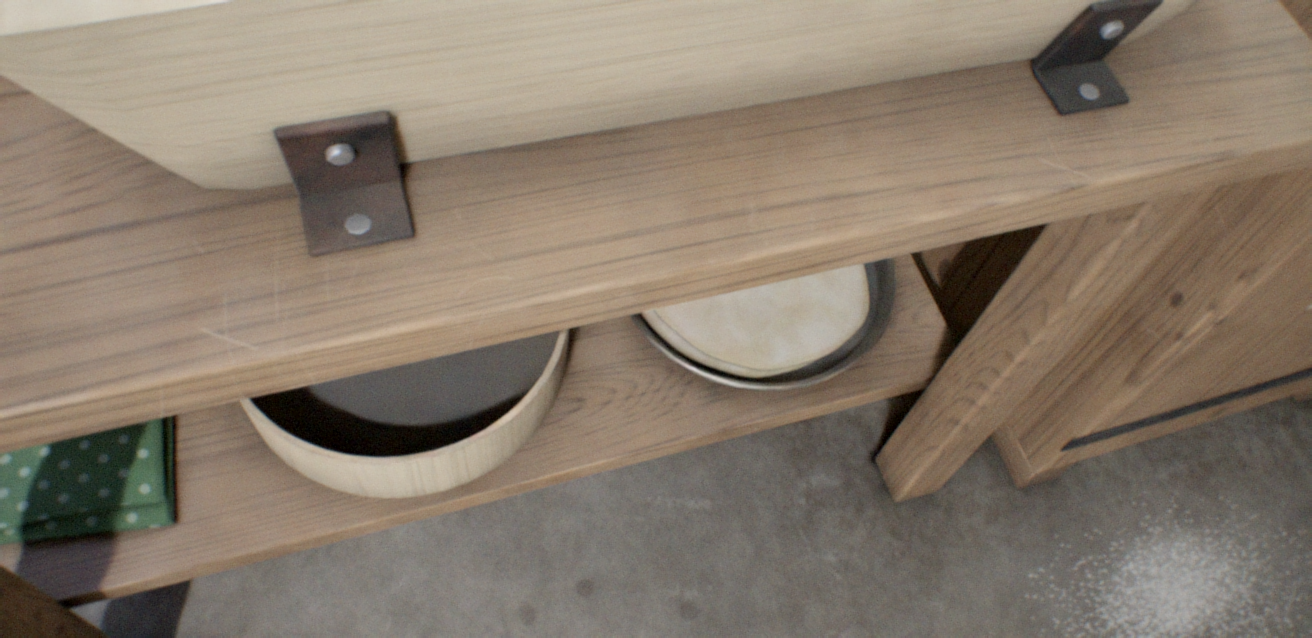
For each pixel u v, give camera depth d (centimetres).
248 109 32.6
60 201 37.9
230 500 73.3
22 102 40.0
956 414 81.7
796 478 97.4
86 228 37.5
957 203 43.4
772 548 93.6
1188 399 90.3
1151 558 97.8
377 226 38.7
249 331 36.3
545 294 38.6
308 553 88.1
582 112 39.9
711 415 81.6
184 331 35.9
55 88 28.6
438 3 29.7
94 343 35.3
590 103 39.3
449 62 33.3
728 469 96.9
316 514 73.6
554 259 39.4
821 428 100.4
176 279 36.9
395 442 75.6
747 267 41.3
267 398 76.1
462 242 39.3
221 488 73.7
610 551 91.5
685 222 41.1
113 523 70.4
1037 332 68.9
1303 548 100.4
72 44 26.4
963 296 101.2
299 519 73.3
